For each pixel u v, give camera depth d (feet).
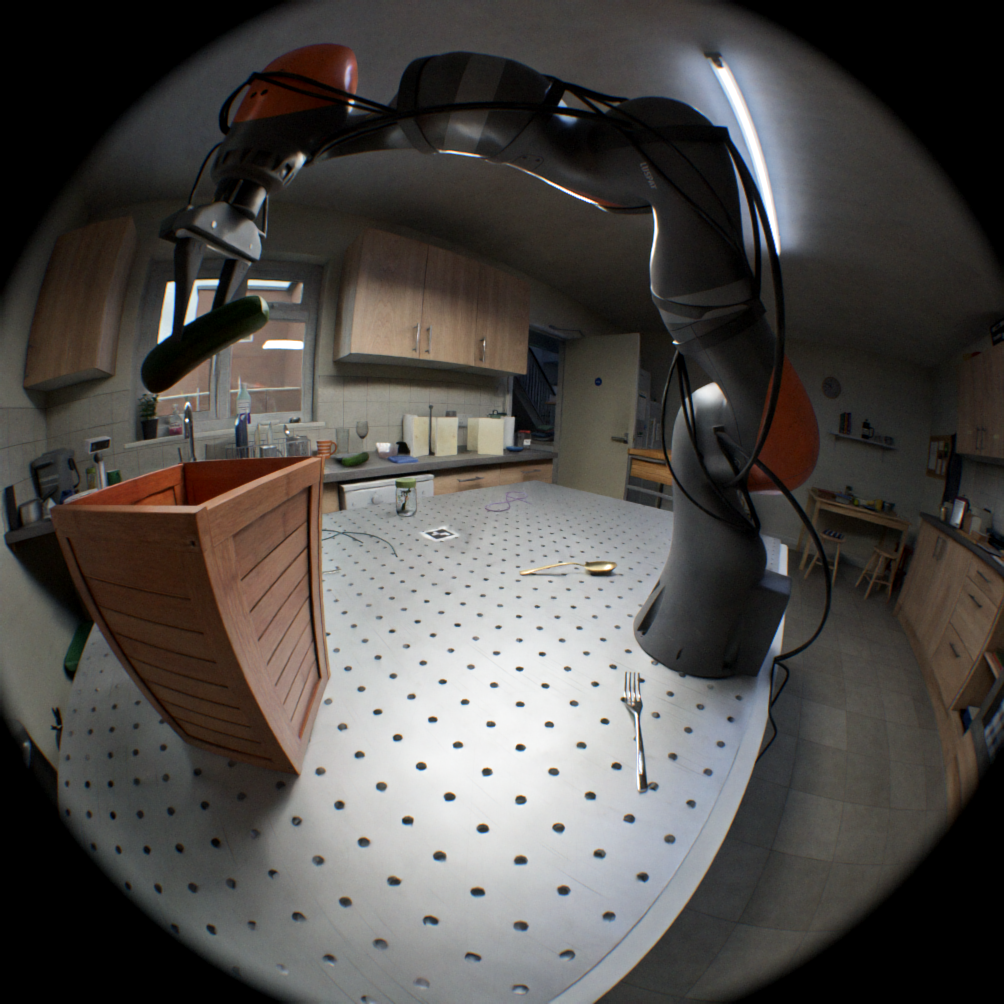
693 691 1.281
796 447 1.040
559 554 2.918
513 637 1.751
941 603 2.410
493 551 2.922
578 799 0.813
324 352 5.216
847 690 3.156
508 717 1.198
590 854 0.598
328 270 4.742
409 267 4.924
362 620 1.774
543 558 2.822
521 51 1.159
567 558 2.838
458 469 5.762
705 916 0.883
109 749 0.348
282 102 0.293
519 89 0.452
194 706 0.599
